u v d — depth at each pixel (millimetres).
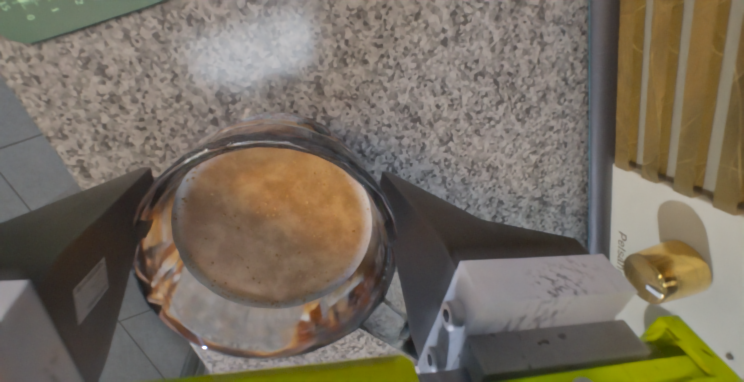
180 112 177
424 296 96
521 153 217
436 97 196
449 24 184
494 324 75
